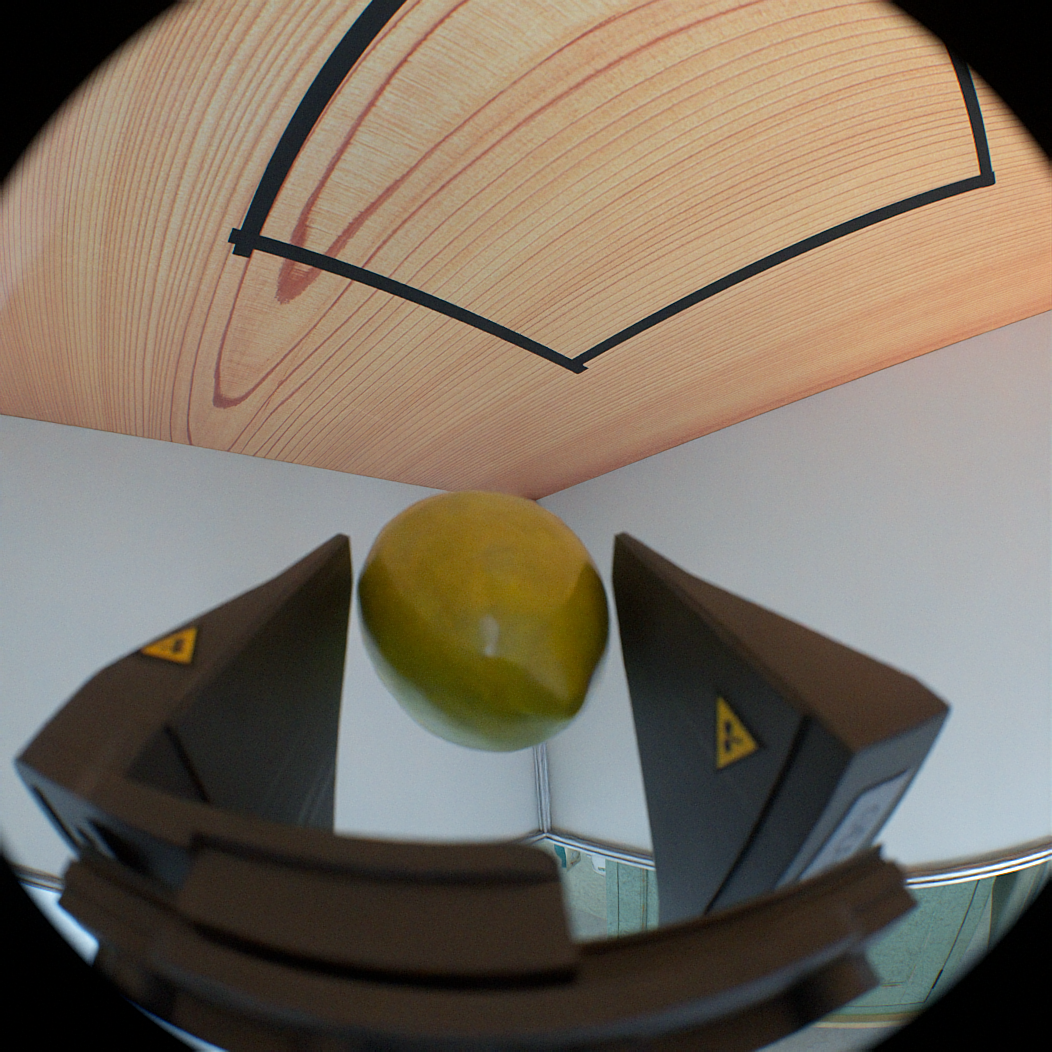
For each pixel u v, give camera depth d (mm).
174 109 127
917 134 151
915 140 158
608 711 766
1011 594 324
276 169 210
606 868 951
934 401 424
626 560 99
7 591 308
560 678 81
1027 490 316
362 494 757
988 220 193
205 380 427
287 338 393
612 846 701
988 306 306
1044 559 289
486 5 124
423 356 460
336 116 184
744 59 147
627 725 732
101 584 432
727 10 113
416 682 84
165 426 500
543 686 81
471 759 766
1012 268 232
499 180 258
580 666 85
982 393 367
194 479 565
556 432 665
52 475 393
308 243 285
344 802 594
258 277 305
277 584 71
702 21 126
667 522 733
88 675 385
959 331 368
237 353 397
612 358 488
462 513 99
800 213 268
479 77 175
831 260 314
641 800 681
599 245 325
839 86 143
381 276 338
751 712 52
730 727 56
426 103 189
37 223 133
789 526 579
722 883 51
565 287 375
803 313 395
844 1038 339
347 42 132
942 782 339
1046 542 288
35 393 323
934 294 320
